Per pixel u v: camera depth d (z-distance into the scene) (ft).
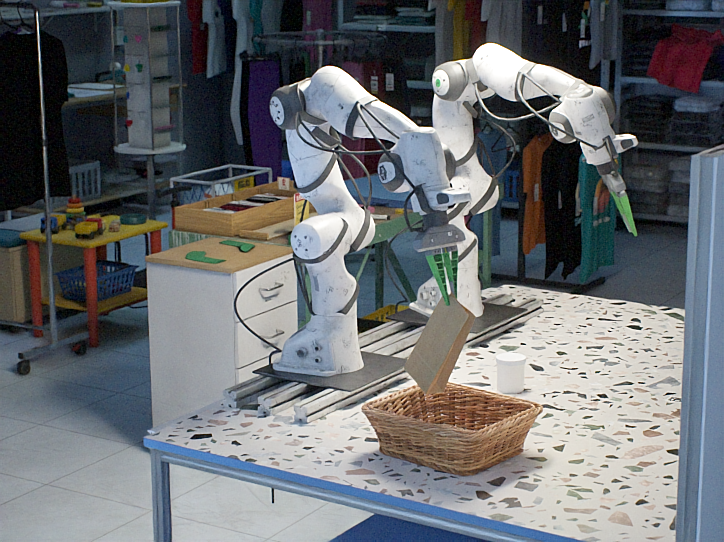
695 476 8.806
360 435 11.212
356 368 12.286
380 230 18.661
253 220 18.292
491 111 25.308
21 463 17.317
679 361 13.029
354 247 12.127
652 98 29.255
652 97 29.382
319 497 10.426
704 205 8.458
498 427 10.342
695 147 28.765
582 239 24.291
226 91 35.638
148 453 17.618
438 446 10.413
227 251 17.195
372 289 25.322
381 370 12.292
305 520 15.636
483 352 13.330
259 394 12.069
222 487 16.554
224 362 16.700
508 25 24.822
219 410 11.798
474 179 13.721
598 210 24.485
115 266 23.137
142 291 23.002
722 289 8.690
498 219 26.215
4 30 29.575
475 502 9.918
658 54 28.606
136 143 25.146
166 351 17.108
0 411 19.150
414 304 14.263
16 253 22.462
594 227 24.469
